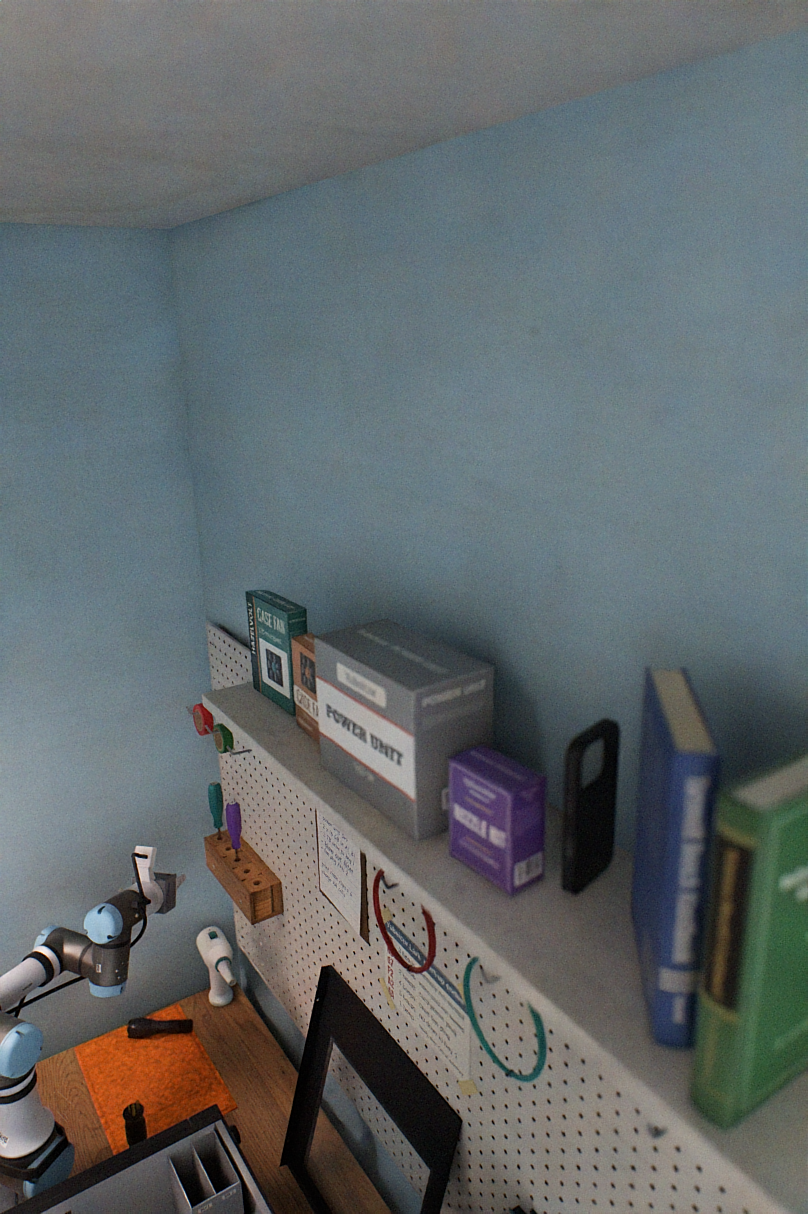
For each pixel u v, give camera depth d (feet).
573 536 2.750
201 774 6.147
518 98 2.396
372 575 3.868
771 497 2.141
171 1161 4.557
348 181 3.453
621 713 2.715
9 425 4.938
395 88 2.265
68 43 1.855
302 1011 5.471
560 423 2.706
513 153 2.663
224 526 5.276
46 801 5.570
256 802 5.471
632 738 2.695
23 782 5.459
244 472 4.866
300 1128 5.025
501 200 2.745
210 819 6.274
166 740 5.936
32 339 4.900
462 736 2.863
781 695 2.220
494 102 2.432
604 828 2.638
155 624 5.698
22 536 5.115
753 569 2.221
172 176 3.446
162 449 5.453
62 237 4.863
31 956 4.878
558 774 3.030
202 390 5.171
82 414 5.141
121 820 5.890
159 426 5.409
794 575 2.127
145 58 1.969
